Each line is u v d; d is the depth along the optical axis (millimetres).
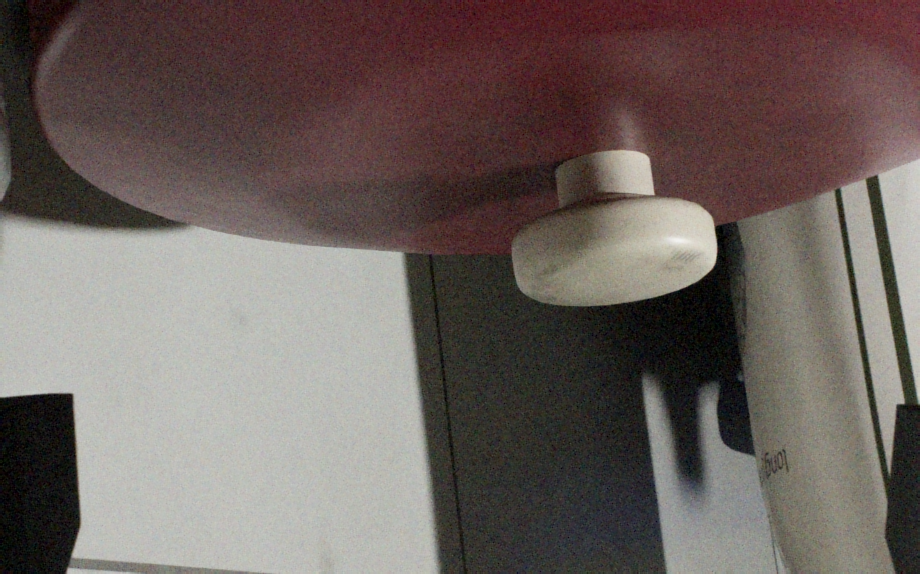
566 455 672
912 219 521
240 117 325
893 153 376
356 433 545
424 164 347
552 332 685
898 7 308
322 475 524
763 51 312
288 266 532
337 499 528
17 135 438
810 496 524
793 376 529
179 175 358
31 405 118
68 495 130
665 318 792
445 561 576
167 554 454
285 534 501
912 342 513
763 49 311
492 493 614
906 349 512
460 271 629
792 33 307
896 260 518
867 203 523
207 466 476
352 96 313
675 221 338
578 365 700
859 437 510
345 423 541
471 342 624
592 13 293
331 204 366
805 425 524
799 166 374
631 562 703
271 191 356
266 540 492
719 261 872
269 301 519
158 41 306
